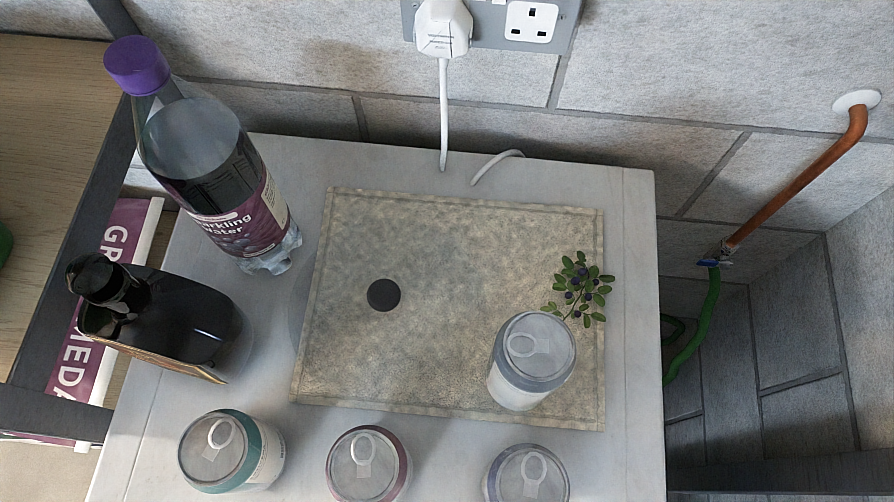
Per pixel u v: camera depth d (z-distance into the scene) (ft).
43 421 1.657
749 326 3.334
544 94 2.021
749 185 2.415
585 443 1.808
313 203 2.139
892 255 2.262
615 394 1.867
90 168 1.780
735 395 3.418
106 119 1.851
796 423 2.783
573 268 2.001
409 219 2.098
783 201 2.246
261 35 1.902
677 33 1.701
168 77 1.214
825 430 2.561
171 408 1.849
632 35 1.727
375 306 1.787
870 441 2.279
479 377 1.875
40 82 1.909
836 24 1.609
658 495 1.749
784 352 2.947
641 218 2.115
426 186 2.168
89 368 2.711
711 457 3.649
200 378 1.808
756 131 2.081
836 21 1.599
